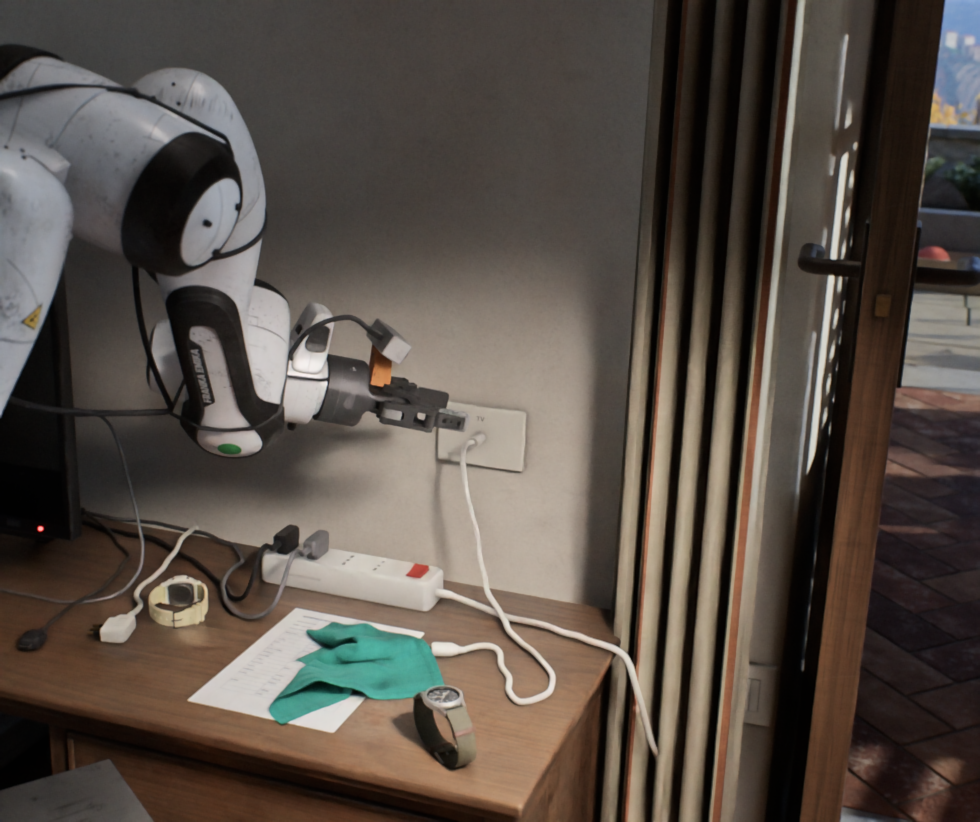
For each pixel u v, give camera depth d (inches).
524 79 59.85
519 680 55.91
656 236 55.02
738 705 61.31
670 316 55.02
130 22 65.51
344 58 62.38
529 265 62.22
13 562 65.47
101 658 56.32
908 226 46.93
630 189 59.66
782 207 53.39
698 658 58.99
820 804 54.25
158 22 65.01
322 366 54.40
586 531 65.06
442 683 55.21
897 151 46.33
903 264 47.34
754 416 55.10
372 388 56.50
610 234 60.53
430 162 62.41
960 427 170.09
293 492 70.00
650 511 57.60
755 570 59.38
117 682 54.40
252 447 49.67
